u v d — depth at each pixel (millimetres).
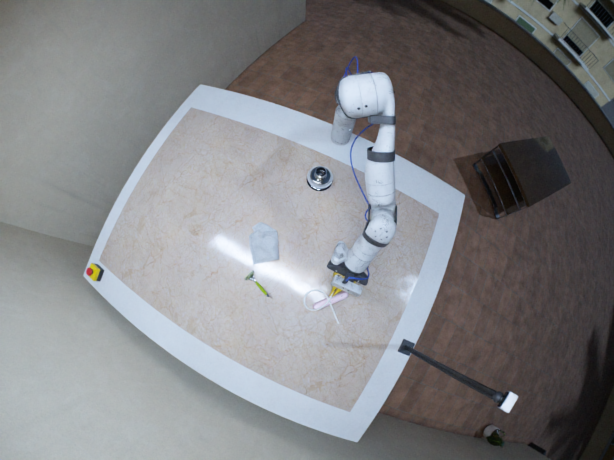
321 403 803
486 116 1984
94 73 764
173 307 871
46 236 922
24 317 395
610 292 1544
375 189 490
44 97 556
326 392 812
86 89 781
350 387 816
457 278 1639
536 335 1513
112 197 1431
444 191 975
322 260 912
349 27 2233
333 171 983
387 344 849
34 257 677
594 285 1583
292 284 894
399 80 2026
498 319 1564
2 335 261
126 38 790
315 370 831
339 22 2258
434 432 1309
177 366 882
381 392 810
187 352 837
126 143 1316
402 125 1899
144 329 850
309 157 996
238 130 1025
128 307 866
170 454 408
